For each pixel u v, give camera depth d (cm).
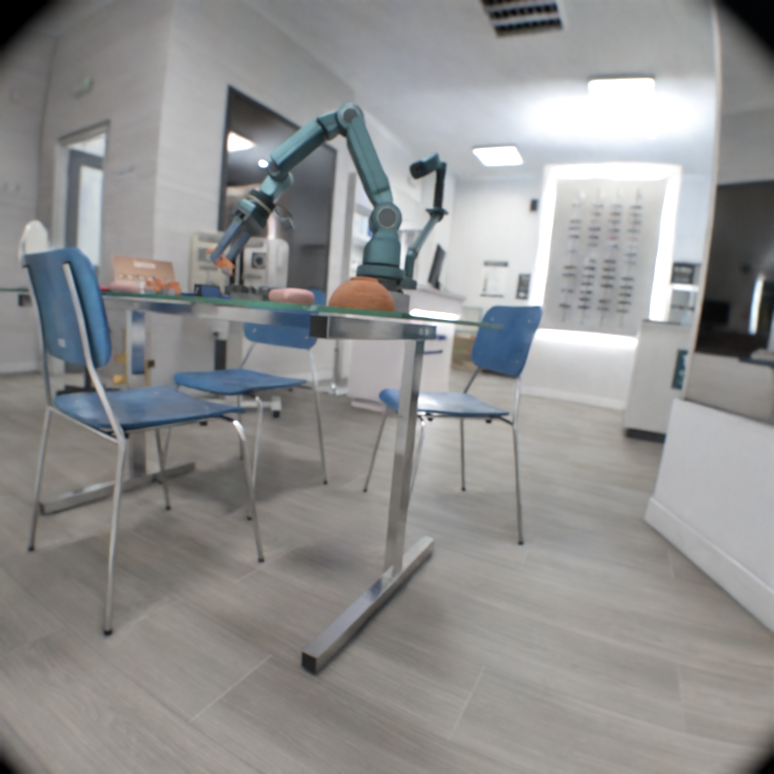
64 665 82.6
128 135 307.2
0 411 257.4
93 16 320.8
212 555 132.5
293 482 196.3
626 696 89.2
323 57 415.1
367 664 95.5
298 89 399.1
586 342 500.8
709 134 468.5
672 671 96.7
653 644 106.6
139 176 305.1
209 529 147.9
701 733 78.0
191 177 320.5
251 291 97.5
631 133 507.8
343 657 96.9
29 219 377.2
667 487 175.2
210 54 310.0
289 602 114.5
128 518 148.5
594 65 380.1
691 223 613.8
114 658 87.3
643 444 330.3
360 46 395.5
